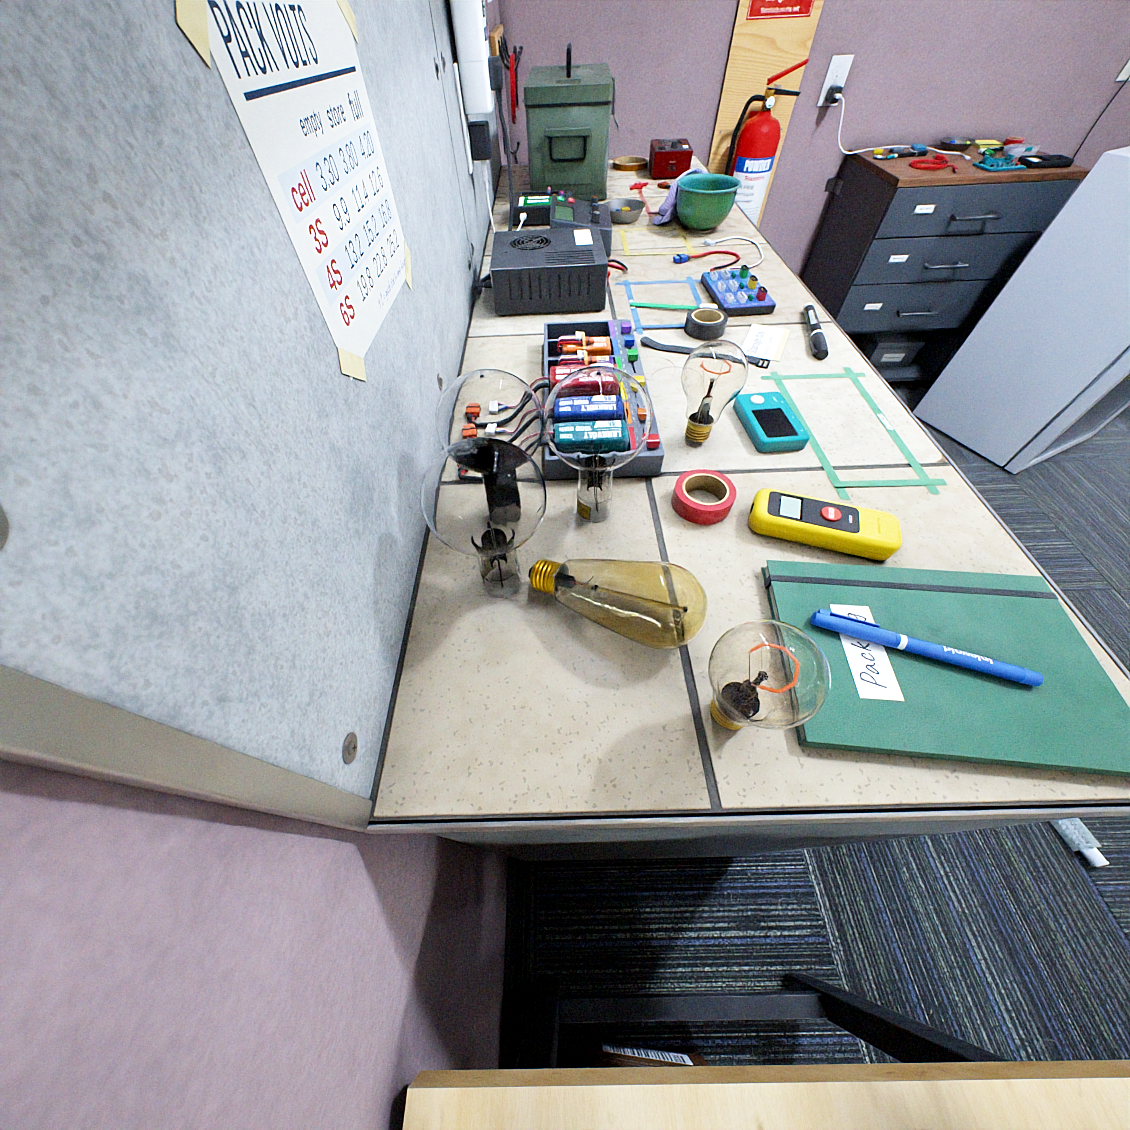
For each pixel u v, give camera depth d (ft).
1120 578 4.573
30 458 0.339
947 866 3.186
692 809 0.875
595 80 2.760
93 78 0.396
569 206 2.529
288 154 0.688
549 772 0.919
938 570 1.138
